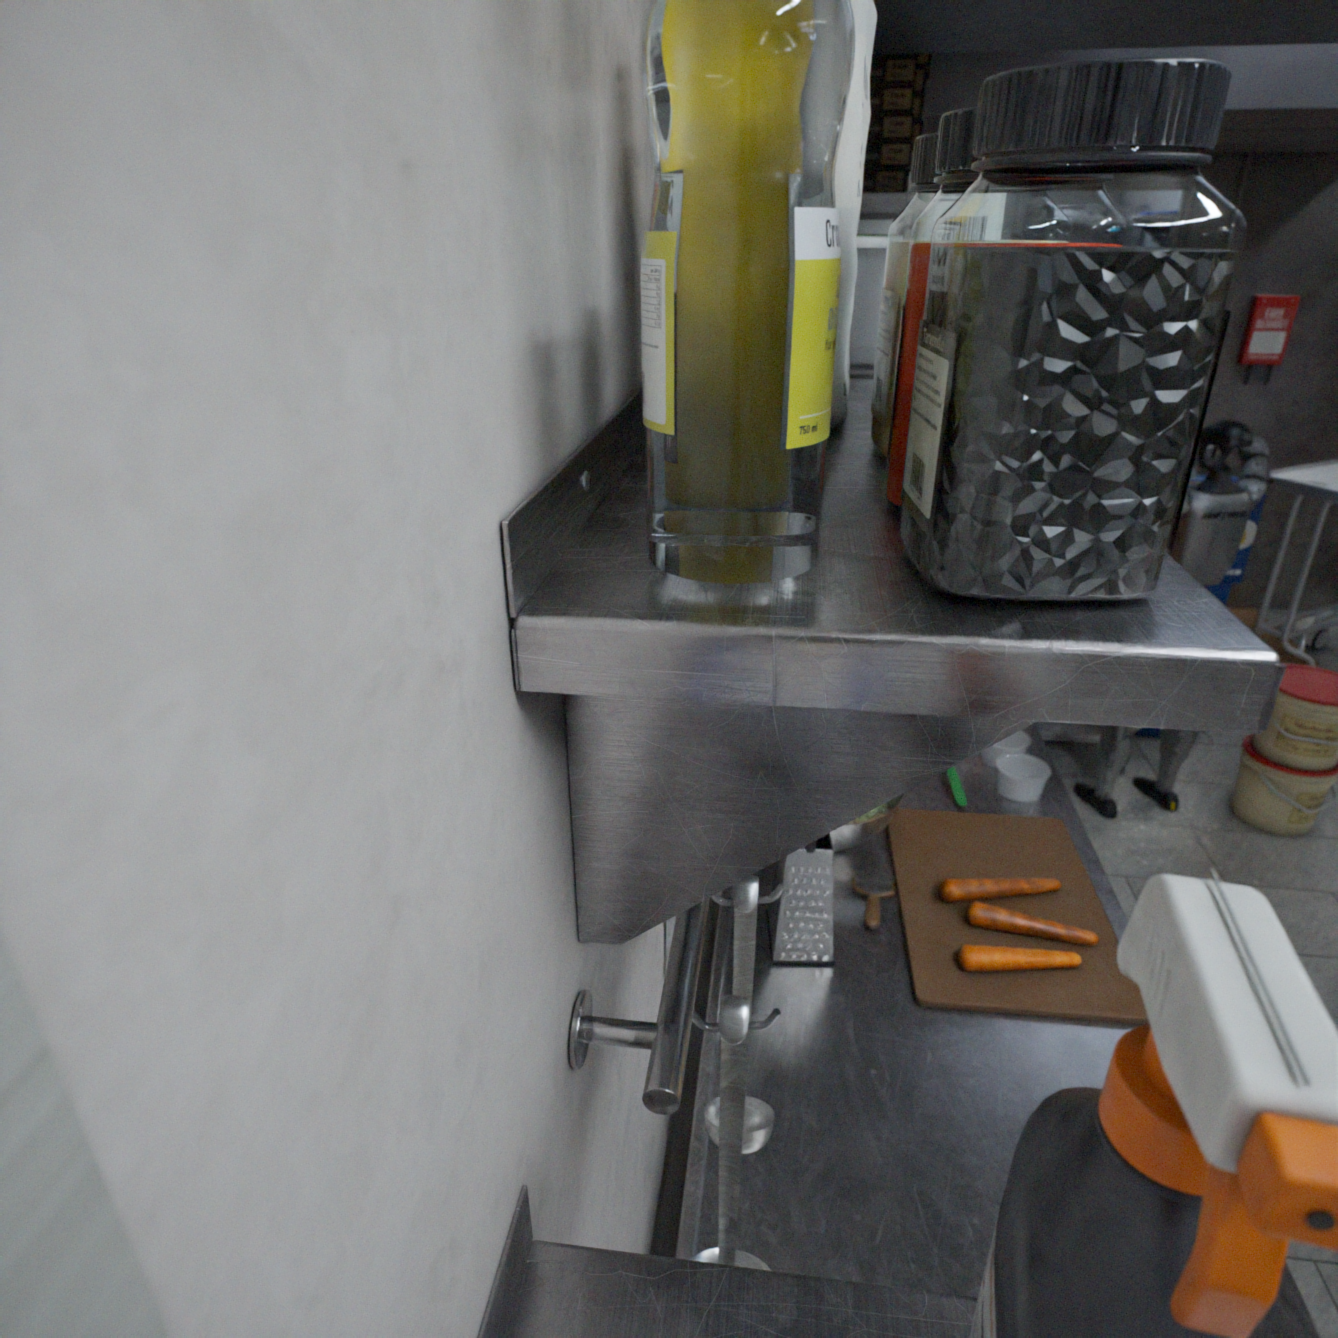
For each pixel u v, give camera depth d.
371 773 0.225
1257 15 1.271
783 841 0.437
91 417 0.129
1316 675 3.008
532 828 0.379
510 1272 0.374
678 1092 0.449
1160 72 0.266
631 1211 0.759
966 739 0.401
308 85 0.180
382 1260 0.249
